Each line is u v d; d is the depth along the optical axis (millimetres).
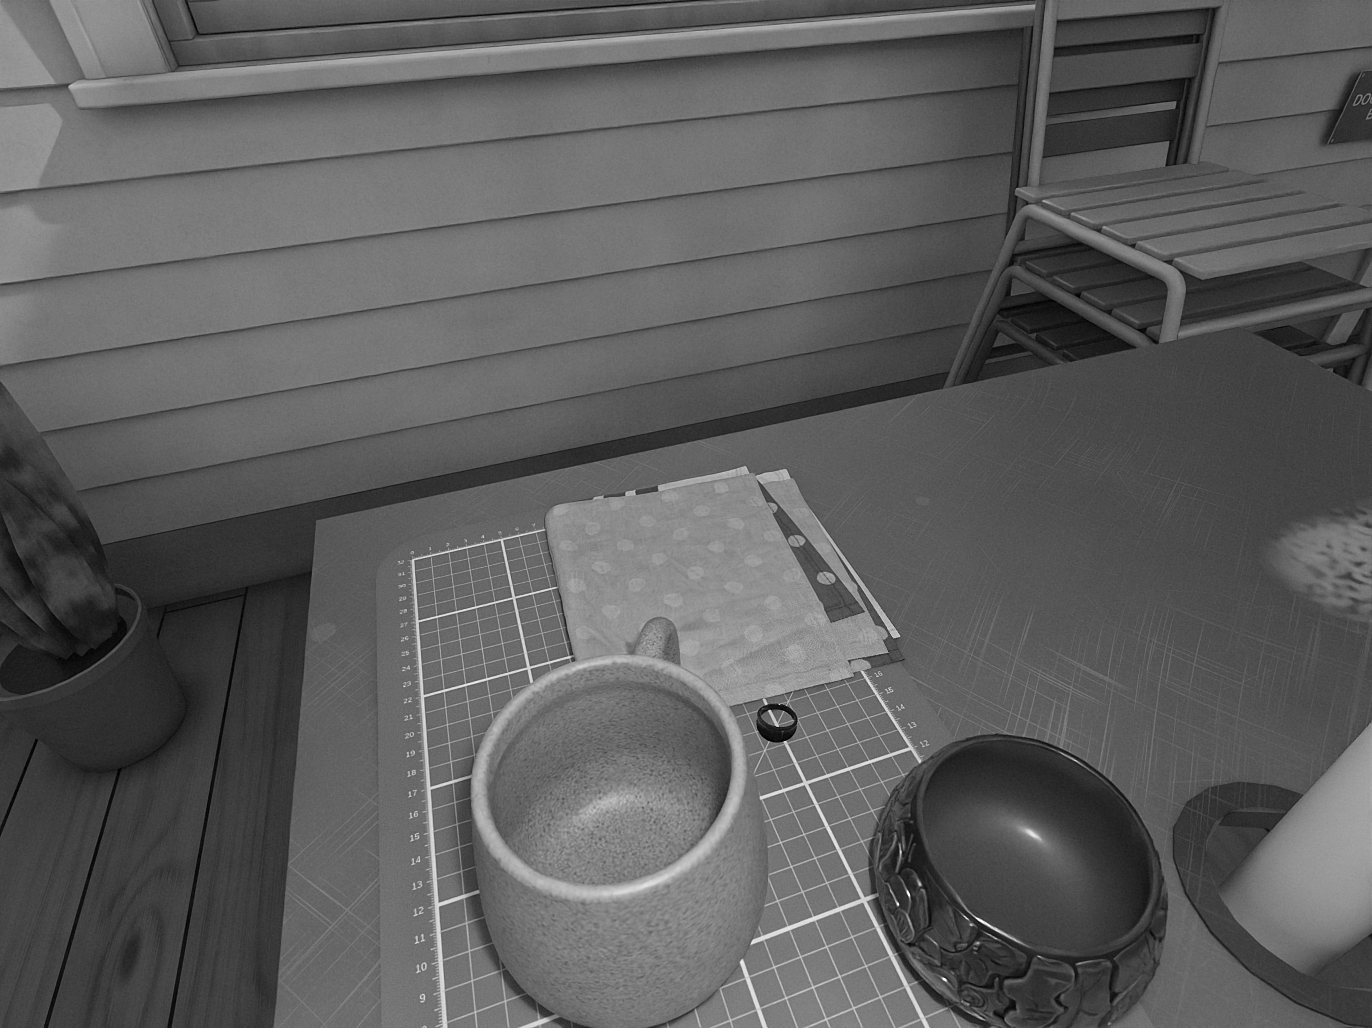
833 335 1539
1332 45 1500
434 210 1160
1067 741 328
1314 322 2008
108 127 979
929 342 1637
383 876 288
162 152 1011
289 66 970
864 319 1542
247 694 1253
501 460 1465
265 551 1420
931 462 489
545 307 1313
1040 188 1189
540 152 1163
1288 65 1503
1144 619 381
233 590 1445
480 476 1471
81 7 893
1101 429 513
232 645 1338
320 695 358
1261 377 560
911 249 1479
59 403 1157
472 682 359
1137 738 328
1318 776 312
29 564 956
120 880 1019
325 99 1036
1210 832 295
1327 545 419
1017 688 350
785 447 506
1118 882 257
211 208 1069
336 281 1179
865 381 1638
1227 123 1533
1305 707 338
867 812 303
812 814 303
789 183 1322
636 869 280
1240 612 383
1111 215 1086
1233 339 607
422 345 1282
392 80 1005
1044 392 552
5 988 920
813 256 1421
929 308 1578
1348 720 333
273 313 1175
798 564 403
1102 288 1120
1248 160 1610
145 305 1115
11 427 920
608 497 442
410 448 1393
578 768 291
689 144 1226
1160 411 528
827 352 1568
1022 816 284
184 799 1109
